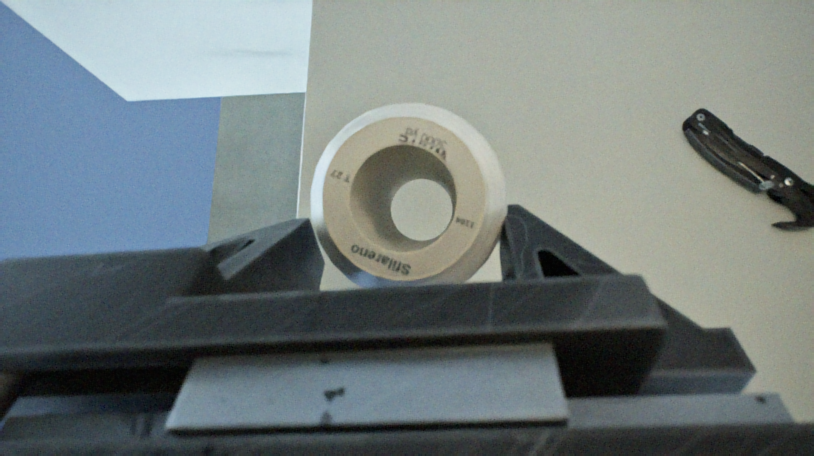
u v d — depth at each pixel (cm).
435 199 45.6
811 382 39.4
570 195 45.0
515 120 47.4
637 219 44.0
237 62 120.9
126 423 5.1
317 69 50.3
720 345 6.9
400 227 45.0
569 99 47.8
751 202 43.9
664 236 43.4
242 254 7.8
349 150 8.5
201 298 5.4
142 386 5.7
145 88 131.6
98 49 114.3
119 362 5.1
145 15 103.2
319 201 9.8
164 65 121.3
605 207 44.5
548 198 45.0
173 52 116.2
